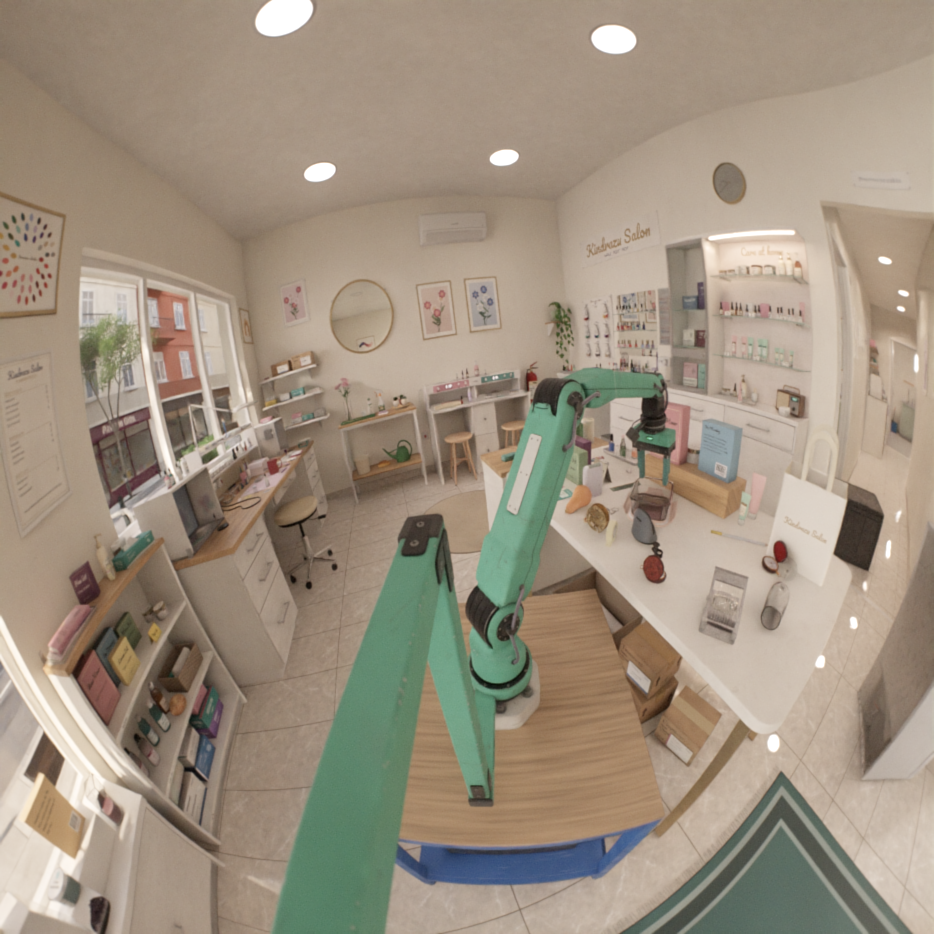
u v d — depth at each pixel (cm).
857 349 123.1
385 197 273.0
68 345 44.0
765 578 57.6
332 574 231.9
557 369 408.7
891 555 86.0
